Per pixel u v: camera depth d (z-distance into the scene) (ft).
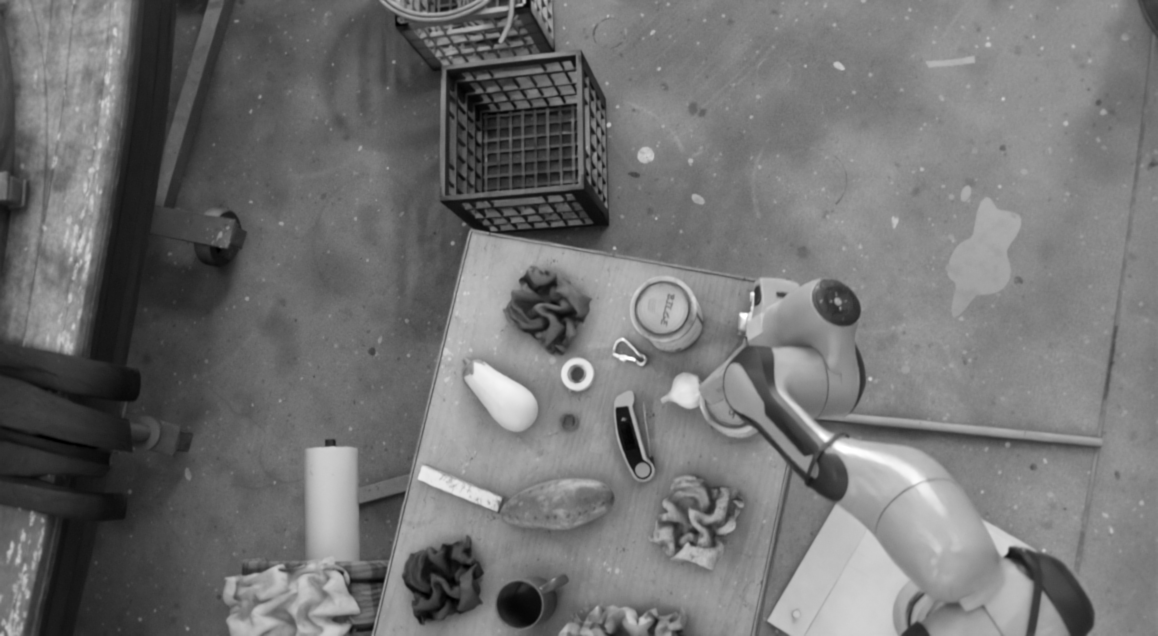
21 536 6.019
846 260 8.202
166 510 9.161
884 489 3.786
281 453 9.003
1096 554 7.409
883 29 8.459
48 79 6.444
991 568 3.546
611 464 5.864
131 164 6.678
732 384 4.384
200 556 9.009
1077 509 7.494
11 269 6.283
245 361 9.238
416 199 9.135
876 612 5.771
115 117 6.360
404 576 5.925
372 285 9.086
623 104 8.856
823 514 7.905
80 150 6.335
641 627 5.515
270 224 9.423
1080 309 7.733
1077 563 7.440
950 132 8.190
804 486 7.974
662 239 8.571
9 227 6.328
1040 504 7.560
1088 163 7.903
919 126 8.254
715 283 5.911
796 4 8.666
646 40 8.912
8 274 6.281
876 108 8.359
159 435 8.651
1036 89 8.092
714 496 5.643
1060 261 7.827
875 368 8.007
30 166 6.369
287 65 9.684
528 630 5.804
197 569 8.994
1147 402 7.508
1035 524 7.544
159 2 7.051
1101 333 7.668
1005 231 7.959
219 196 9.599
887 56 8.412
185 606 8.959
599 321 6.024
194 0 10.068
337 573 6.473
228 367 9.266
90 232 6.244
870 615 5.776
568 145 8.864
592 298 6.058
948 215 8.082
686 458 5.775
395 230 9.128
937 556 3.534
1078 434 7.583
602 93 8.744
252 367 9.211
